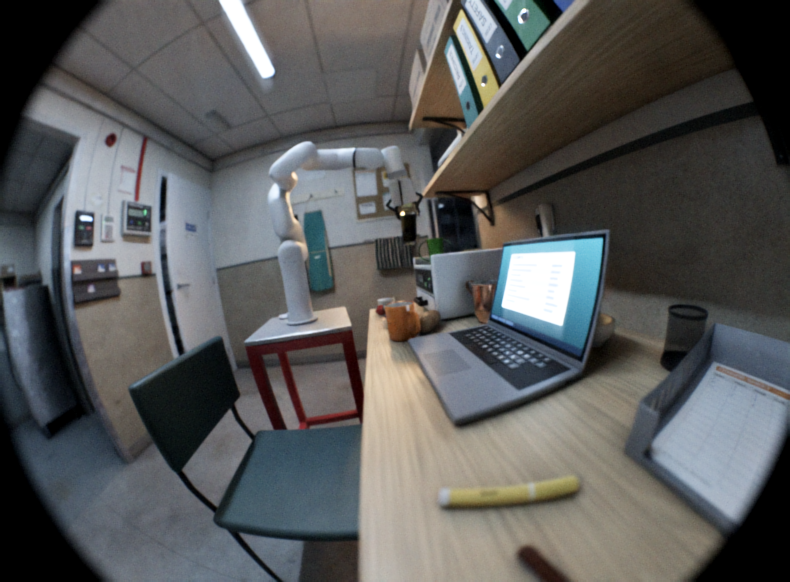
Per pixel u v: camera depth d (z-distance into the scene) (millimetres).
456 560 88
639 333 340
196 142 1477
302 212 2146
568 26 108
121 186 763
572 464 145
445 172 730
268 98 1326
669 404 131
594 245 288
